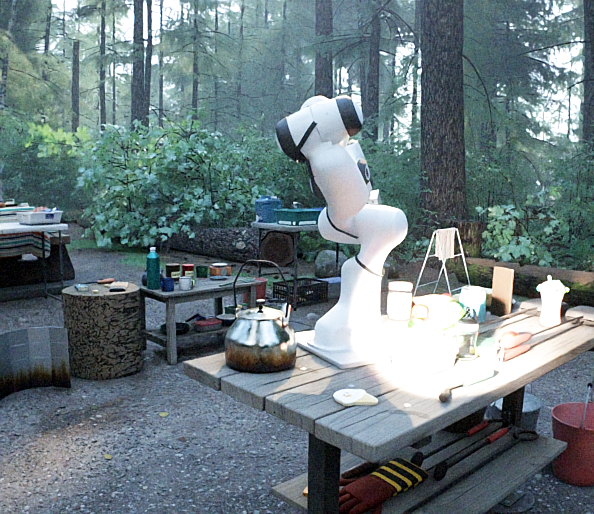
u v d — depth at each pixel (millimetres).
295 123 1412
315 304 5663
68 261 6212
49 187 14798
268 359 1440
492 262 6529
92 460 2471
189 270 4236
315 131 1402
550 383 3491
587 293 5421
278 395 1304
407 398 1290
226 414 3032
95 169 8852
